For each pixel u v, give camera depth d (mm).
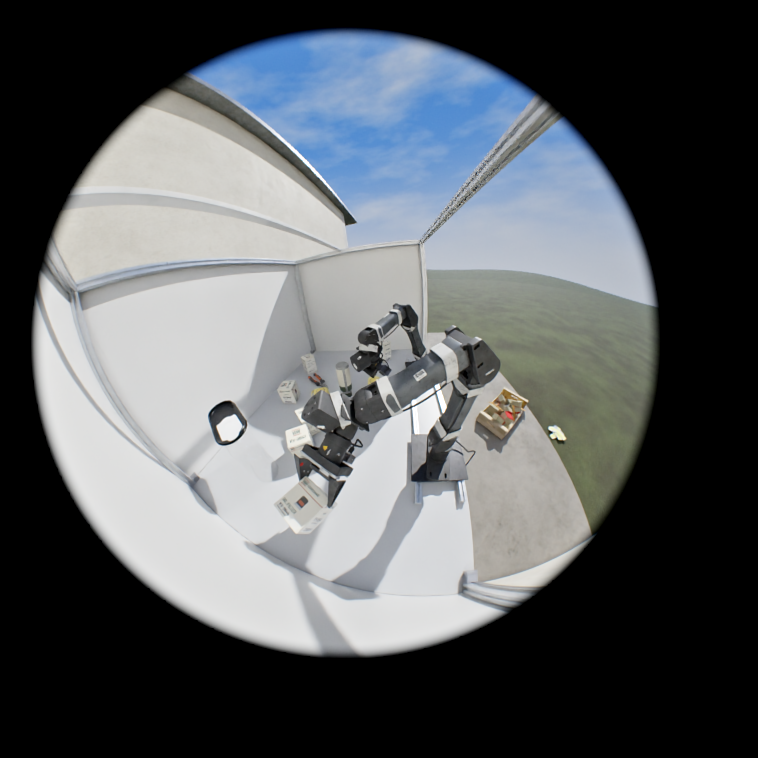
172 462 294
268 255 954
